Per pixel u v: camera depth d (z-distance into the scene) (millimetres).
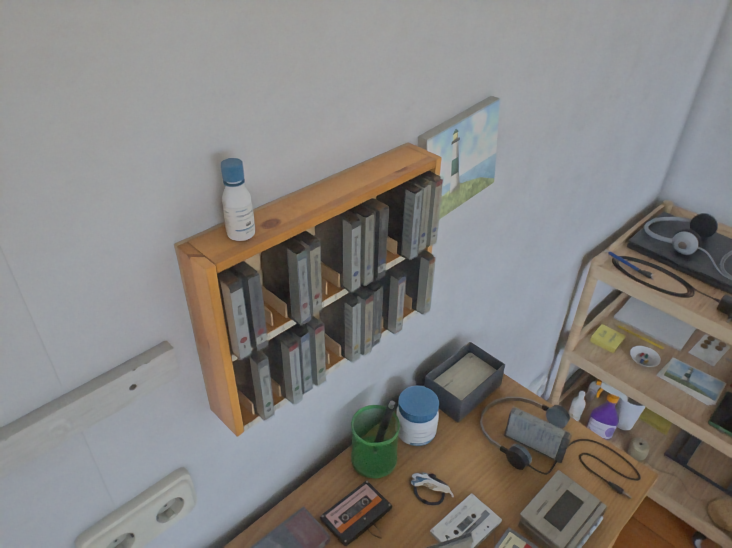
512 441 1089
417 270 884
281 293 710
